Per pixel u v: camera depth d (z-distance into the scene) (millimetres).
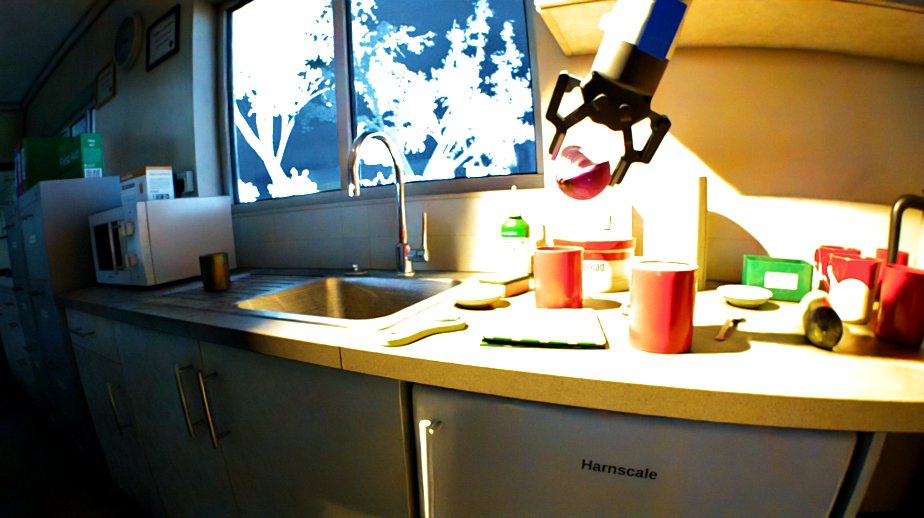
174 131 1672
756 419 325
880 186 580
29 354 1808
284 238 1435
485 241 1084
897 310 353
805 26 504
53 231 1254
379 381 583
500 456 513
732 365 388
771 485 350
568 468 470
